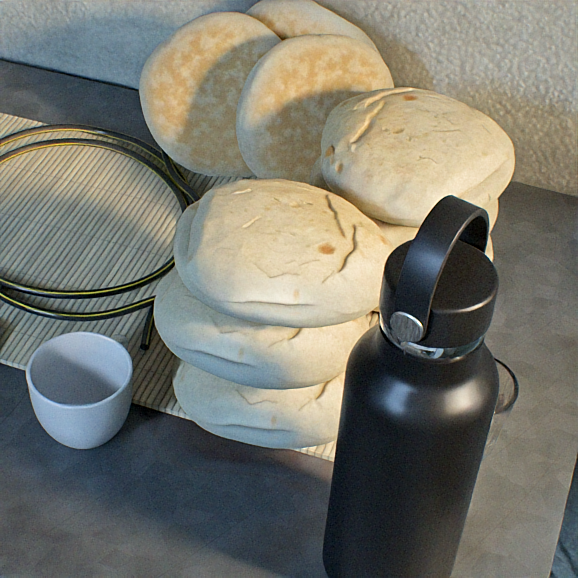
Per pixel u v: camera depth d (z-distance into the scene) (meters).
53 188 0.927
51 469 0.740
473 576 0.699
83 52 1.046
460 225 0.523
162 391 0.785
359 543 0.643
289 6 0.917
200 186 0.937
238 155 0.924
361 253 0.703
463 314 0.537
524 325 0.852
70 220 0.901
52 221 0.900
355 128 0.789
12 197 0.917
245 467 0.750
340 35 0.879
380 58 0.891
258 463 0.752
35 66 1.072
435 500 0.608
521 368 0.822
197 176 0.946
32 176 0.937
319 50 0.863
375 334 0.593
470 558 0.708
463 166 0.763
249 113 0.864
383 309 0.559
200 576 0.691
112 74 1.051
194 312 0.719
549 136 0.952
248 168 0.932
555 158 0.963
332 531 0.664
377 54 0.891
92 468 0.743
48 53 1.058
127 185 0.934
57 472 0.739
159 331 0.732
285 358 0.706
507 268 0.894
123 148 0.958
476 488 0.746
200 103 0.911
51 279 0.855
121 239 0.889
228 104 0.911
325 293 0.684
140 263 0.871
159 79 0.907
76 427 0.722
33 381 0.736
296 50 0.859
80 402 0.773
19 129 0.980
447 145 0.772
